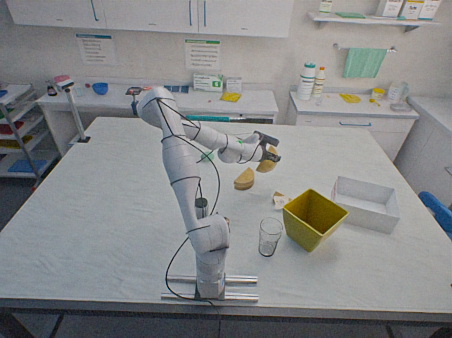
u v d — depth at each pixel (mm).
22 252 1060
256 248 1126
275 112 2092
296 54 2229
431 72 2323
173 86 2338
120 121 1892
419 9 1912
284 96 2452
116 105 2053
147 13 1764
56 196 1303
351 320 943
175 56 2235
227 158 1019
